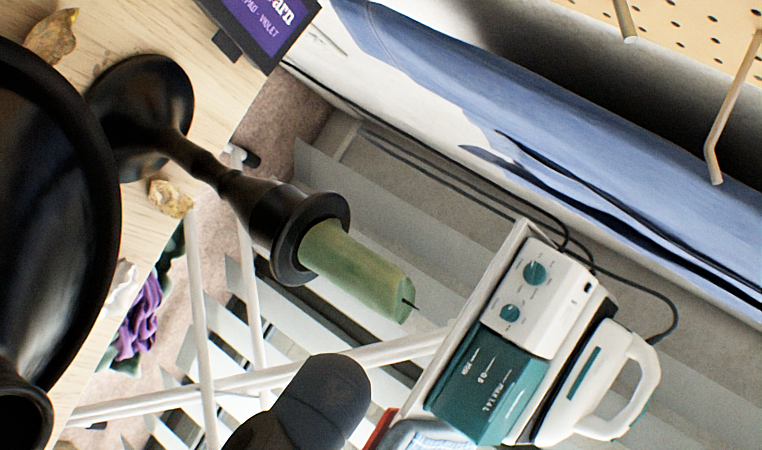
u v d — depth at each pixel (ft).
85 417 5.698
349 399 0.529
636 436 4.942
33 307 1.215
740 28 1.214
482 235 6.122
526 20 2.025
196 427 6.864
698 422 4.893
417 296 5.857
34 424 1.065
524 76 1.919
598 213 2.966
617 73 2.001
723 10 1.193
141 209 1.834
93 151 1.429
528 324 3.968
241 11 1.727
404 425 3.940
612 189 2.178
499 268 4.059
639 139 1.765
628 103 2.186
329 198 1.384
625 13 0.834
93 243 1.507
